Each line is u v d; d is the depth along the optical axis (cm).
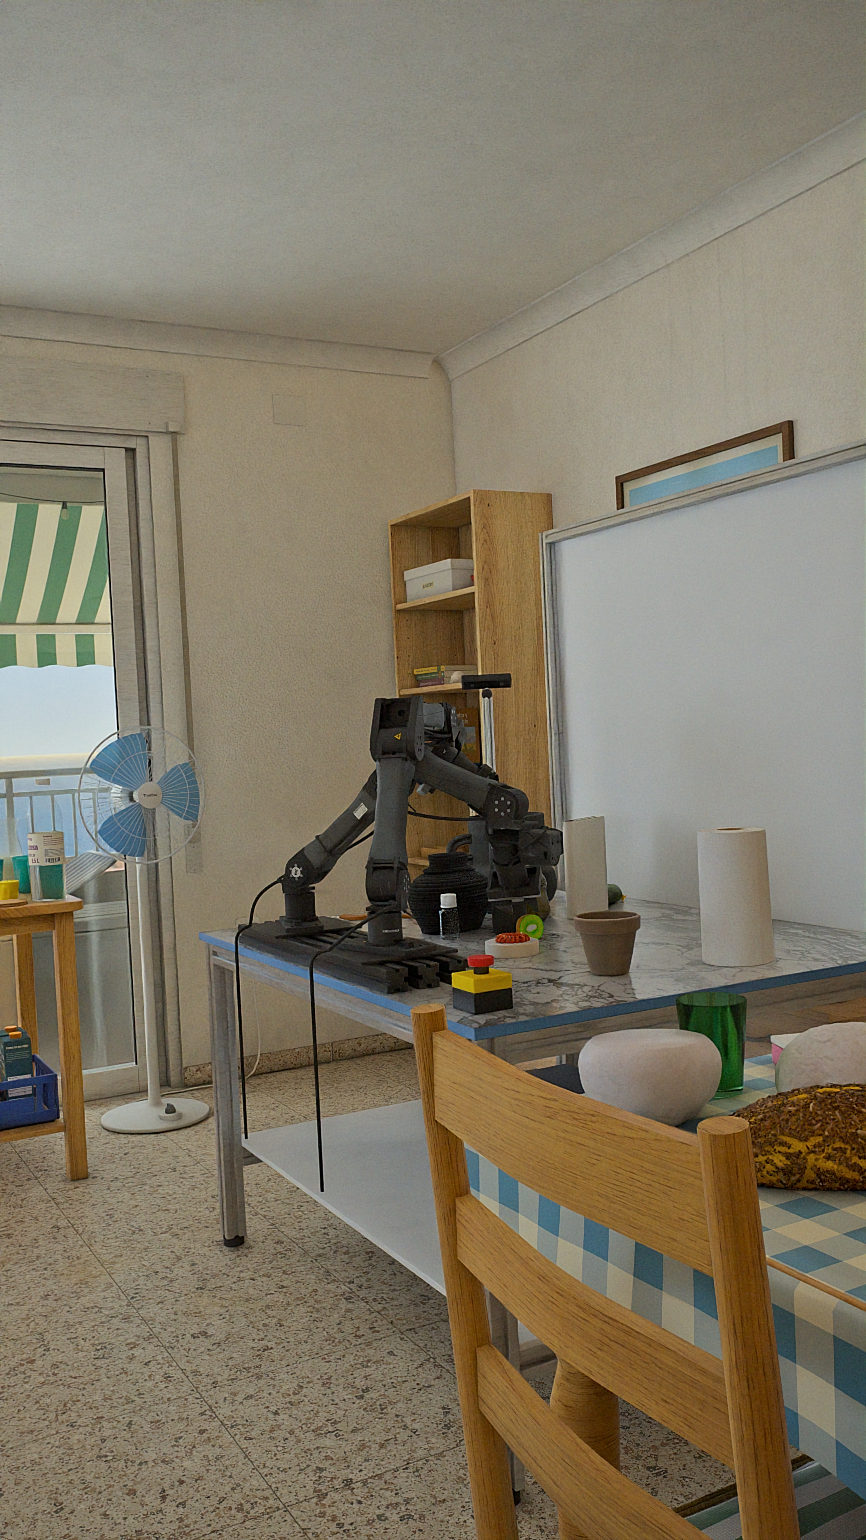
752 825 275.9
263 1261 282.9
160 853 426.8
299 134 292.8
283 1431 212.8
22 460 405.9
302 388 448.9
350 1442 208.5
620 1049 120.2
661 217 350.9
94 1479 201.4
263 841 442.7
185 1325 253.4
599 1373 79.9
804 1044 124.5
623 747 314.2
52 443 411.0
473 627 469.4
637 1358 76.7
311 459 450.6
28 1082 341.3
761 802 273.1
